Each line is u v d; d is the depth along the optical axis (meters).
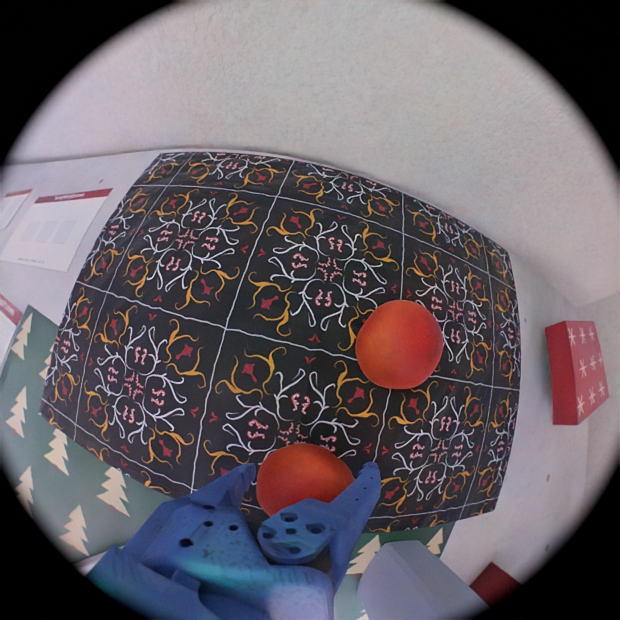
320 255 0.184
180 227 0.175
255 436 0.140
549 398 0.186
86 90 0.114
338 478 0.100
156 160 0.199
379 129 0.178
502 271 0.222
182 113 0.173
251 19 0.081
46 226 0.153
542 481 0.150
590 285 0.219
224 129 0.203
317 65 0.120
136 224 0.171
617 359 0.181
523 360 0.192
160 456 0.123
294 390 0.153
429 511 0.134
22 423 0.095
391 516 0.131
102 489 0.101
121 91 0.126
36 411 0.103
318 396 0.154
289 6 0.072
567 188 0.126
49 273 0.141
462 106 0.118
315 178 0.211
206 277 0.166
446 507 0.135
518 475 0.150
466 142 0.152
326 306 0.173
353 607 0.095
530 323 0.211
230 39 0.096
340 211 0.201
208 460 0.130
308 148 0.224
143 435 0.125
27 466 0.085
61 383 0.118
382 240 0.198
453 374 0.172
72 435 0.107
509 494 0.142
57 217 0.159
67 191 0.172
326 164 0.243
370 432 0.151
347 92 0.144
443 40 0.073
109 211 0.172
